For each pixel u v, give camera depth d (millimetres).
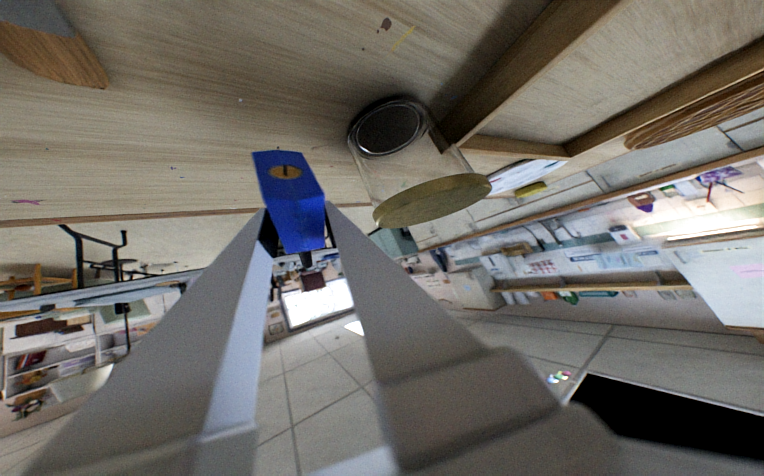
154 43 86
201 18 82
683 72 193
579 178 1380
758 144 888
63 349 3210
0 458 2140
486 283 2589
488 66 138
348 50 107
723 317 1192
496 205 1882
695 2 124
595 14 96
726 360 1162
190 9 79
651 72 181
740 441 790
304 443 1320
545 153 264
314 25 93
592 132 273
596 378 1265
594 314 1917
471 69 137
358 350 2682
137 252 2122
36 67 79
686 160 1038
